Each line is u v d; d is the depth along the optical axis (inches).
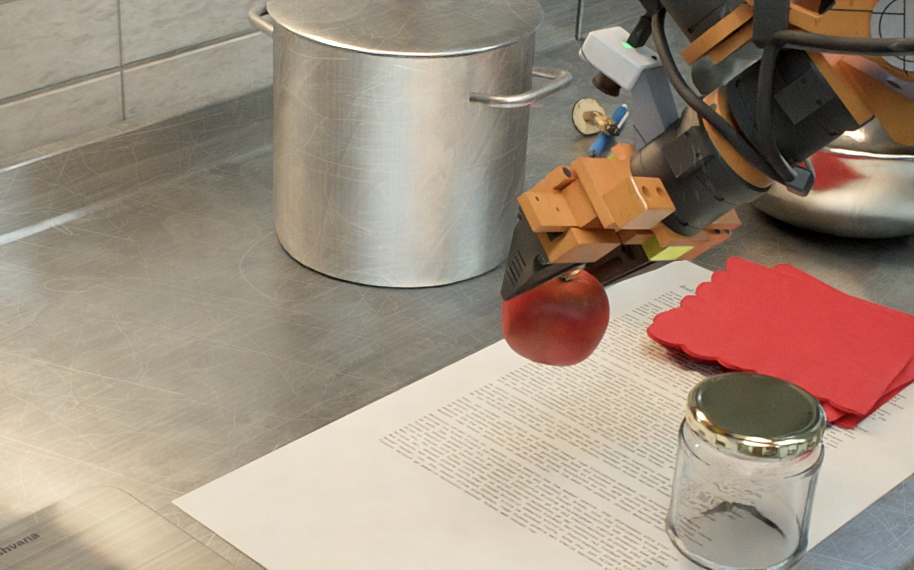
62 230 52.01
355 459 41.58
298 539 38.57
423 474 41.15
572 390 45.00
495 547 38.67
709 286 49.30
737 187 34.07
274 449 41.85
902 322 48.29
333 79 46.92
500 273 50.90
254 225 52.99
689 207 34.65
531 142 60.04
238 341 46.50
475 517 39.67
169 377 44.64
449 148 47.70
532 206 33.13
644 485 41.20
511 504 40.21
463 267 49.91
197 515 39.20
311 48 46.98
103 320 47.16
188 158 55.73
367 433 42.65
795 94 32.37
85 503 38.26
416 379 45.17
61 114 52.49
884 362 46.11
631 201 33.27
